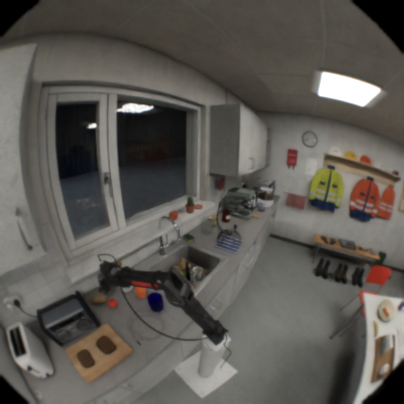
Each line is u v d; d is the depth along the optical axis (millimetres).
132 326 645
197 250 1341
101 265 644
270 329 1299
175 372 905
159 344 567
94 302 708
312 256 2410
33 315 441
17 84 138
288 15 253
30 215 306
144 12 332
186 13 381
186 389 733
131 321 674
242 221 1832
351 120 1420
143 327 650
